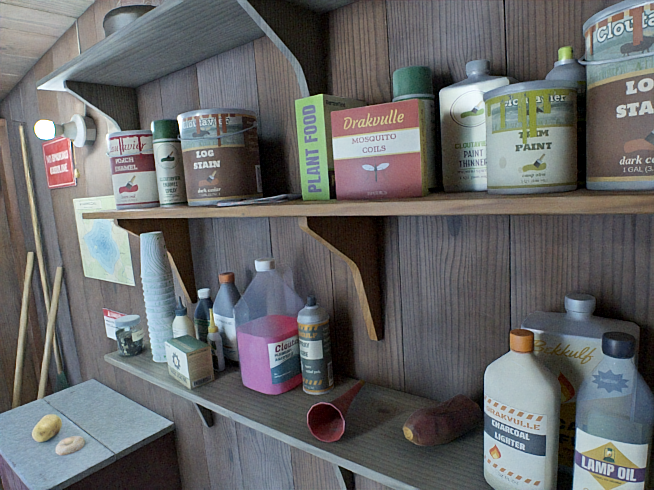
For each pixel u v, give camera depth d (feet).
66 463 4.138
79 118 4.771
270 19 2.396
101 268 5.353
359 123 1.968
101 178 4.984
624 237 1.925
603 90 1.447
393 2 2.432
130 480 4.469
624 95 1.371
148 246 3.475
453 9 2.232
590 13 1.860
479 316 2.421
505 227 2.255
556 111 1.522
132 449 4.422
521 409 1.695
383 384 2.916
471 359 2.491
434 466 2.052
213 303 3.721
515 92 1.554
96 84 3.918
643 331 1.932
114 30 3.025
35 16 4.571
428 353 2.663
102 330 5.663
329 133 2.285
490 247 2.321
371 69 2.591
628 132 1.376
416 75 2.148
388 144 1.919
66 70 3.437
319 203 2.008
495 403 1.789
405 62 2.449
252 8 2.298
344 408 2.431
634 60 1.327
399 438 2.304
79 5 4.530
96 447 4.398
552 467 1.689
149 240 3.474
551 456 1.679
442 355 2.605
